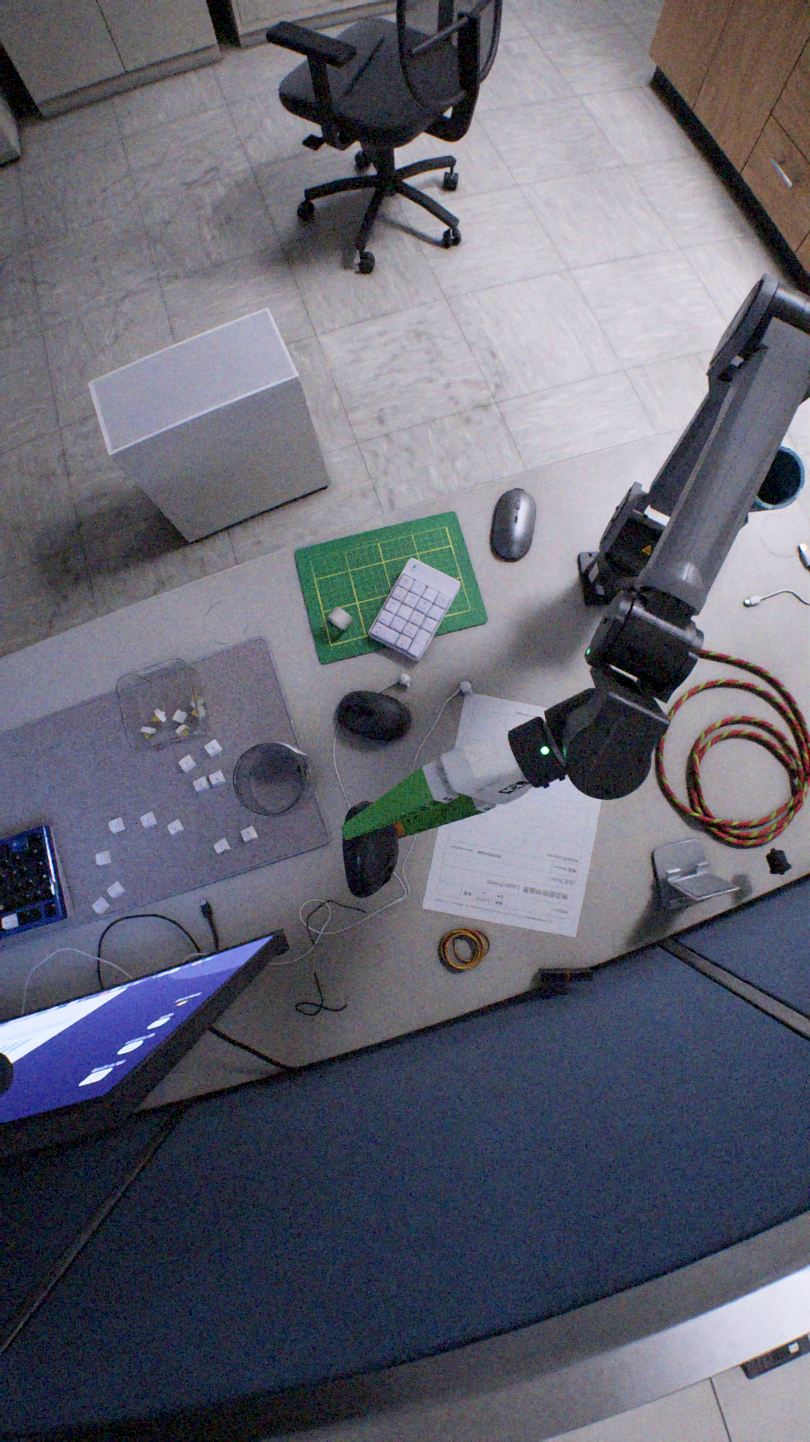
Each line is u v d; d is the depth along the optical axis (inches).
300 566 30.40
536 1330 10.47
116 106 71.17
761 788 28.84
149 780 29.07
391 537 30.55
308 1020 27.65
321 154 68.86
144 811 28.87
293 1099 26.13
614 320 64.75
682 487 21.45
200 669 29.76
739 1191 12.28
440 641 29.93
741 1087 16.10
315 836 28.66
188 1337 12.77
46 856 27.67
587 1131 16.93
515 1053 23.91
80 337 65.35
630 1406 9.37
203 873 28.47
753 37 52.32
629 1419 24.58
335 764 29.15
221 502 56.32
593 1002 26.13
